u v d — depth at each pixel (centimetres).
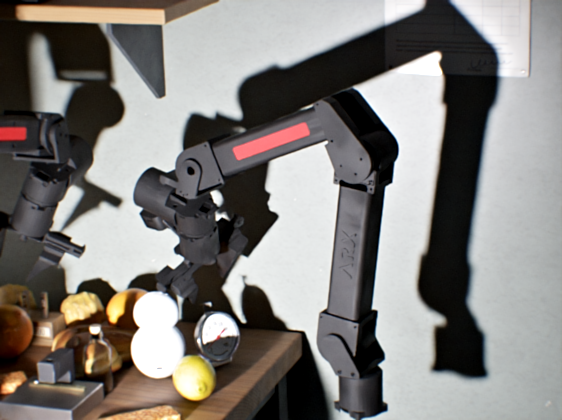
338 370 210.8
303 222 241.1
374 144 201.3
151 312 224.2
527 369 235.9
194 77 240.3
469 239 233.1
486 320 235.8
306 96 235.2
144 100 244.2
